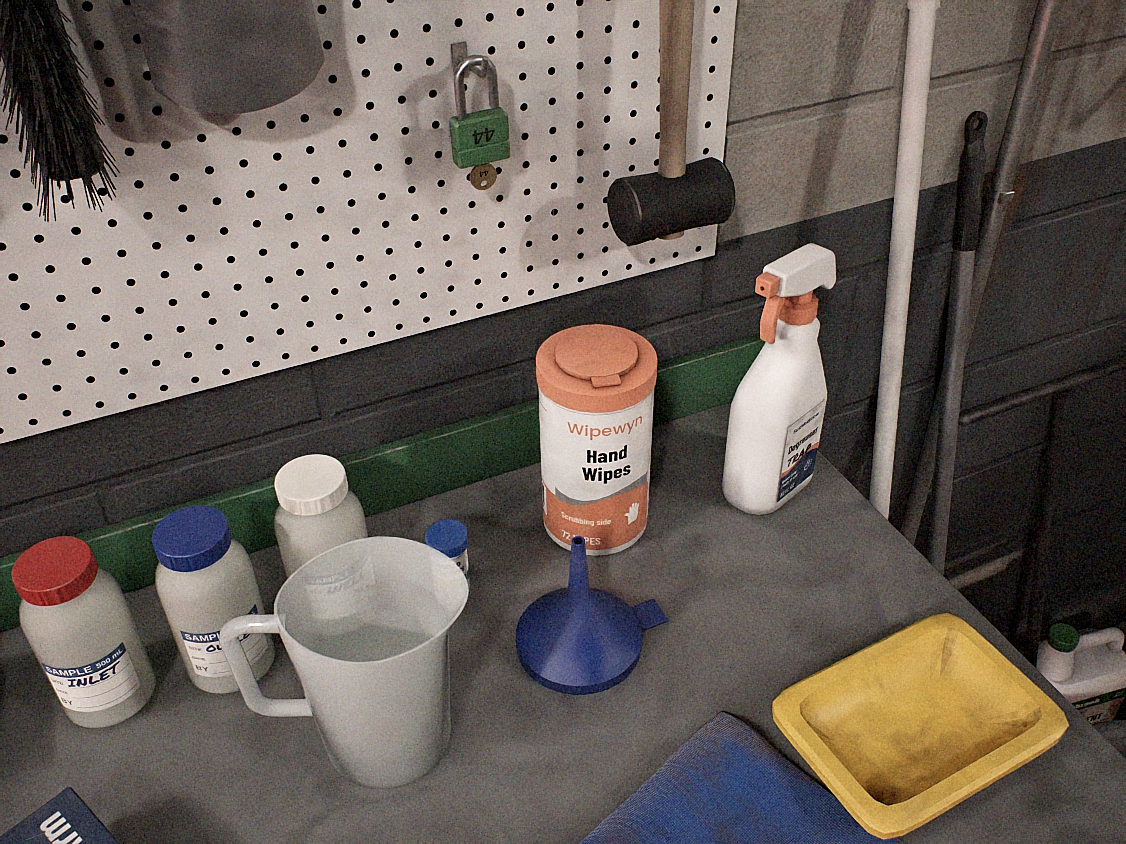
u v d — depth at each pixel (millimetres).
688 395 1161
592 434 920
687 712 882
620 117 919
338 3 765
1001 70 1104
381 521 1061
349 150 833
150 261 817
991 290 1309
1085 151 1233
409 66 814
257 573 1010
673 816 793
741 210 1065
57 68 670
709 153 982
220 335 878
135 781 841
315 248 869
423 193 881
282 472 878
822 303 1194
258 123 790
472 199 904
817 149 1060
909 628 901
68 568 799
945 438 1299
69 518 942
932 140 1120
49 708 896
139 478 949
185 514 842
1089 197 1285
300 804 823
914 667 896
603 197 960
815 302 951
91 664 828
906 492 1492
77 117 692
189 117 767
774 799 808
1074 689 1712
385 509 1070
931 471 1437
